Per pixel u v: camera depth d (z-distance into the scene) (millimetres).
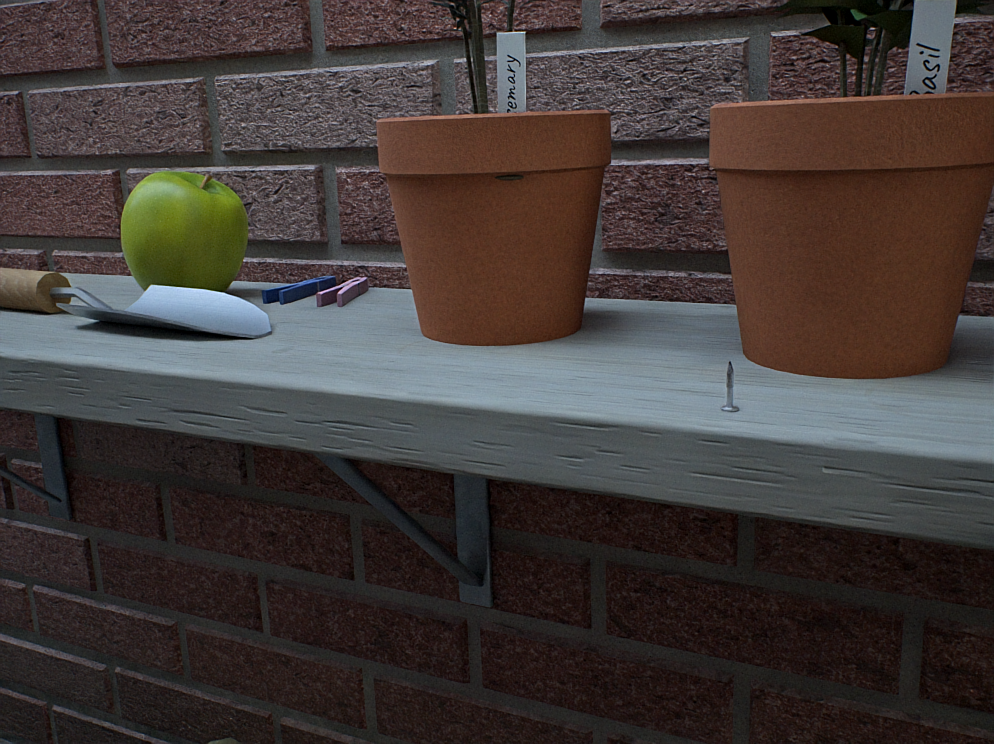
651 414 411
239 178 811
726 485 396
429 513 805
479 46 568
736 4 605
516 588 783
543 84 675
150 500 957
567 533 749
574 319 569
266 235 812
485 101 572
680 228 653
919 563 634
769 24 605
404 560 828
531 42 677
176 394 524
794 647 690
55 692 1103
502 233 523
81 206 900
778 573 679
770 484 387
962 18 557
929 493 361
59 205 913
